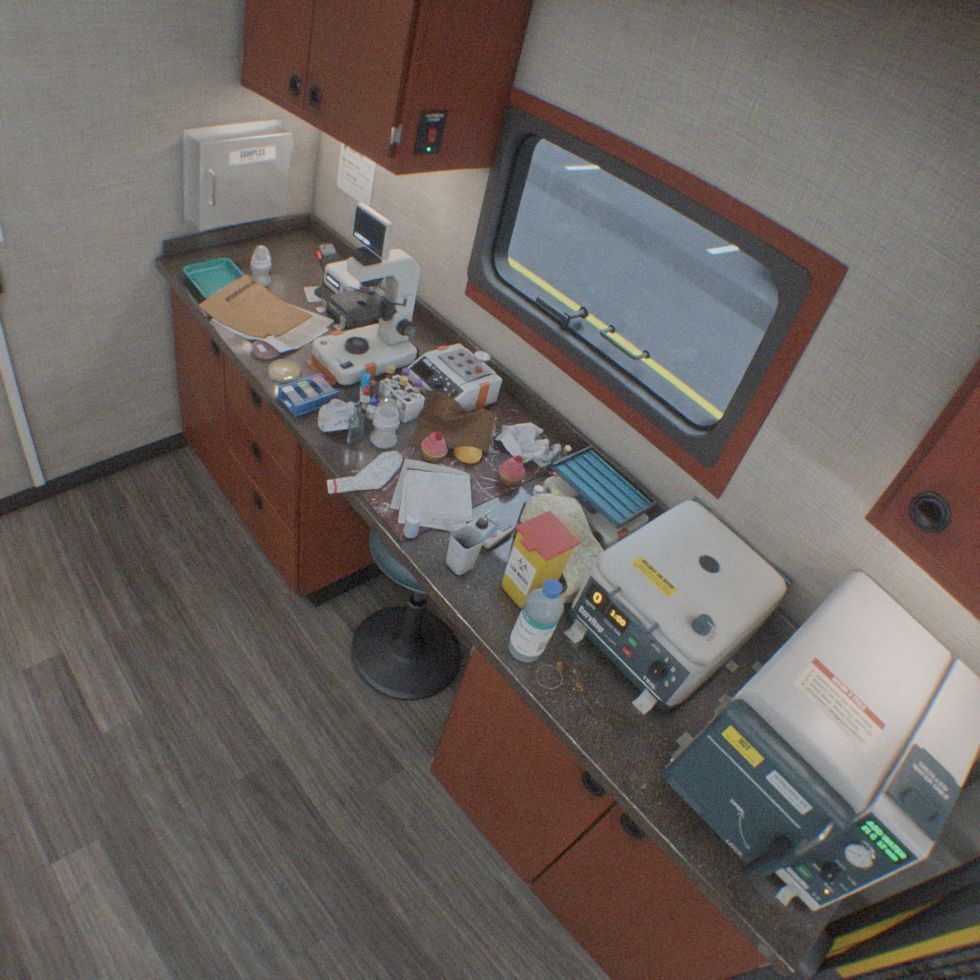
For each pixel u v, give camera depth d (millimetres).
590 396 1772
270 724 2077
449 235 1943
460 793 1862
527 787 1551
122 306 2185
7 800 1687
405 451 1722
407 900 1794
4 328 1919
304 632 2337
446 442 1774
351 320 1826
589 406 1788
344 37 1442
